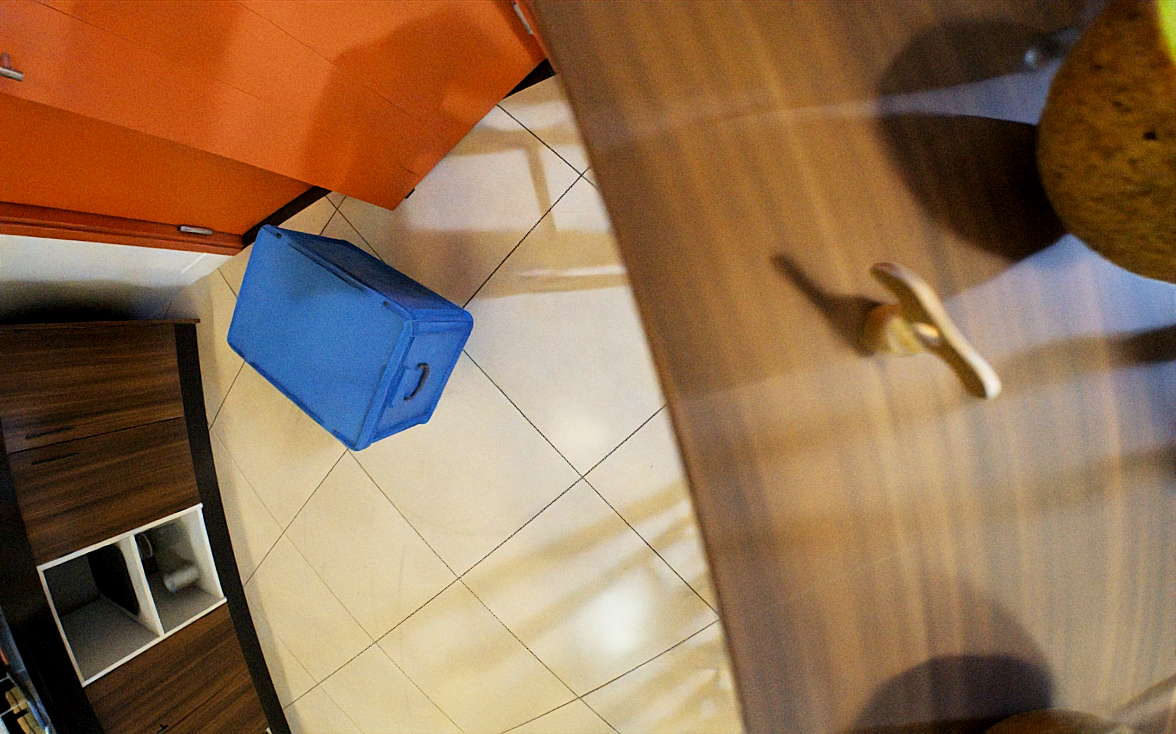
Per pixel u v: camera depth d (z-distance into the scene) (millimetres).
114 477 1251
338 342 1007
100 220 985
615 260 1111
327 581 1561
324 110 799
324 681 1674
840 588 85
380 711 1589
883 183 74
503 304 1213
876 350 78
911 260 75
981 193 68
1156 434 60
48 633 934
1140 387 60
